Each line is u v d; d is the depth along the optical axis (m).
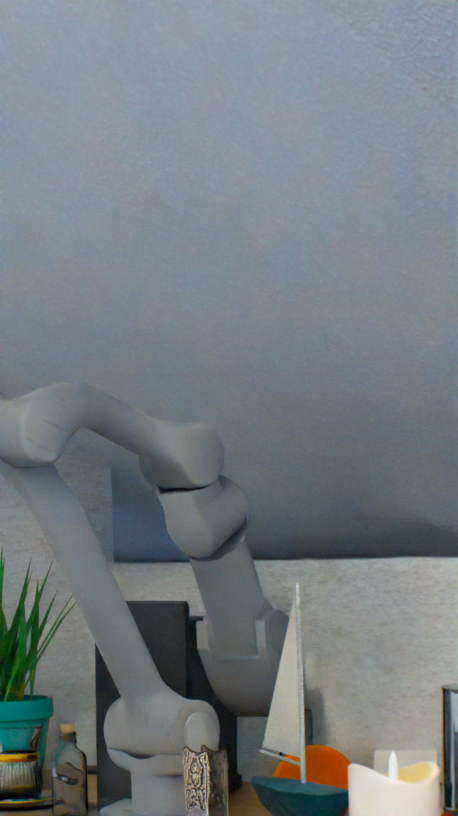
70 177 1.865
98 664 2.100
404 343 1.870
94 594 1.866
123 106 1.690
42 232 2.013
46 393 1.808
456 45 1.389
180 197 1.800
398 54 1.431
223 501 1.979
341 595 2.183
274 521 2.523
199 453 1.945
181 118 1.664
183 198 1.799
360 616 2.153
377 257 1.735
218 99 1.607
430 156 1.541
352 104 1.522
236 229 1.808
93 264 2.029
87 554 1.853
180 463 1.934
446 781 1.773
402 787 1.528
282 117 1.587
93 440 2.551
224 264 1.888
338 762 2.064
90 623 1.886
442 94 1.453
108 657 1.898
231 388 2.171
